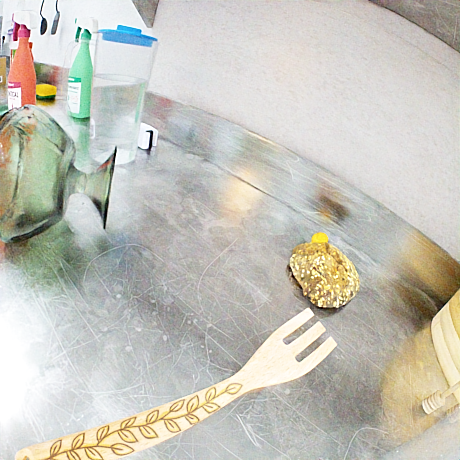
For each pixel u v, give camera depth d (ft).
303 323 0.764
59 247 0.674
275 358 0.624
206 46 1.458
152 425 0.369
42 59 2.562
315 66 1.211
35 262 0.583
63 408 0.335
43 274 0.568
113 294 0.637
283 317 0.794
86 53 1.453
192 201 1.209
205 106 1.650
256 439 0.437
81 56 1.437
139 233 0.890
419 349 0.817
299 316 0.772
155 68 1.713
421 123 1.026
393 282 1.233
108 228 0.845
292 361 0.631
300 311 0.841
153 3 1.401
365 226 1.341
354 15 0.973
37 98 1.897
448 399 0.588
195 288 0.777
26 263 0.562
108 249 0.765
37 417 0.286
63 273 0.609
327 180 1.363
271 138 1.521
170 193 1.201
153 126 1.832
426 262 1.196
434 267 1.173
